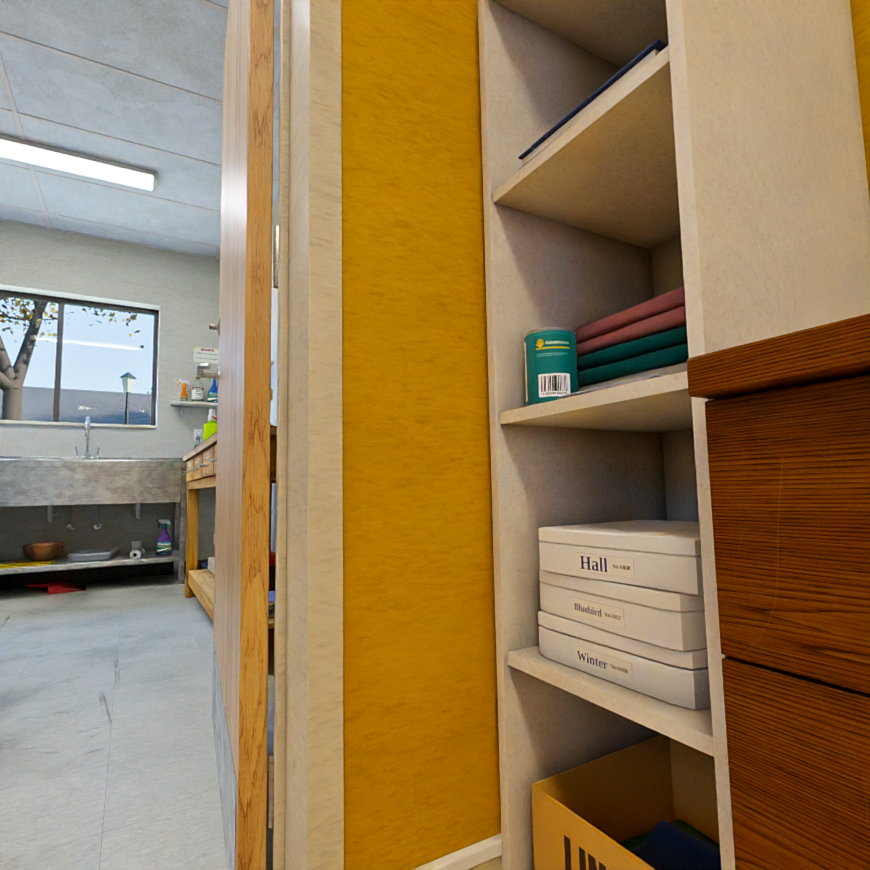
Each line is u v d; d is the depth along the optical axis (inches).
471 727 30.86
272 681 73.78
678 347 28.40
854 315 26.58
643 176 30.69
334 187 29.17
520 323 33.44
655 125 26.36
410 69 32.89
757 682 16.73
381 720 28.26
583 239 36.87
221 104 115.16
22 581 156.05
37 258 164.99
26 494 139.10
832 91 27.62
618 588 25.20
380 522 29.24
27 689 72.60
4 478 137.18
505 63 34.78
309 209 28.37
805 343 15.08
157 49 100.78
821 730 15.16
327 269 28.55
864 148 29.60
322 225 28.63
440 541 30.96
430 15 34.02
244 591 31.43
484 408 33.33
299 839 26.47
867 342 13.81
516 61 35.28
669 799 35.12
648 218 35.53
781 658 16.14
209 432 113.85
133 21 94.73
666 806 34.92
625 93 24.34
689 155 21.13
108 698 68.79
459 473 32.01
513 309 33.26
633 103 24.81
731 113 22.72
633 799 33.49
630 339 31.31
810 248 25.01
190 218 162.76
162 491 154.54
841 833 14.67
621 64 40.17
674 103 21.80
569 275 35.90
